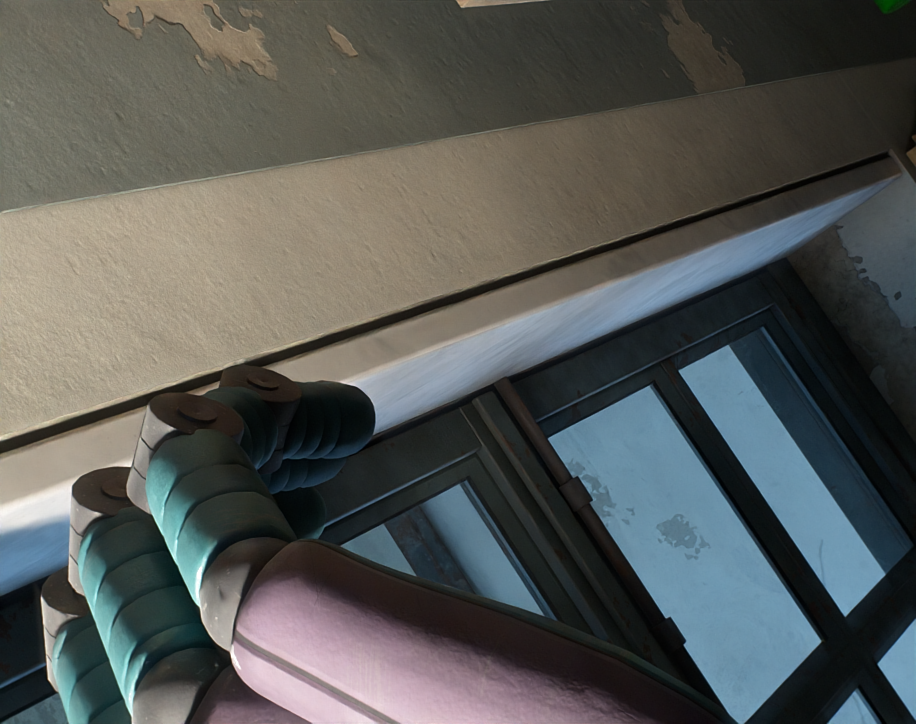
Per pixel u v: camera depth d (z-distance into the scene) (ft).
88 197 2.731
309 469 0.947
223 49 3.248
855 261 6.115
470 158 3.736
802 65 5.752
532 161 3.944
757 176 4.920
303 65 3.428
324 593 0.672
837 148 5.565
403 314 3.293
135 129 2.914
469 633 0.657
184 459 0.763
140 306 2.684
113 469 0.868
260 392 0.850
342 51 3.572
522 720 0.636
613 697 0.637
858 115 5.917
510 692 0.640
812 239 6.175
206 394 0.836
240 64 3.262
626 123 4.454
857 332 6.162
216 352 2.755
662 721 0.632
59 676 0.858
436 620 0.662
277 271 2.995
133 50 3.036
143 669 0.740
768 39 5.644
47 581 0.896
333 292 3.083
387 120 3.550
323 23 3.579
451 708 0.644
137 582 0.781
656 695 0.641
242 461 0.768
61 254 2.620
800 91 5.612
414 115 3.645
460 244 3.502
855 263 6.116
